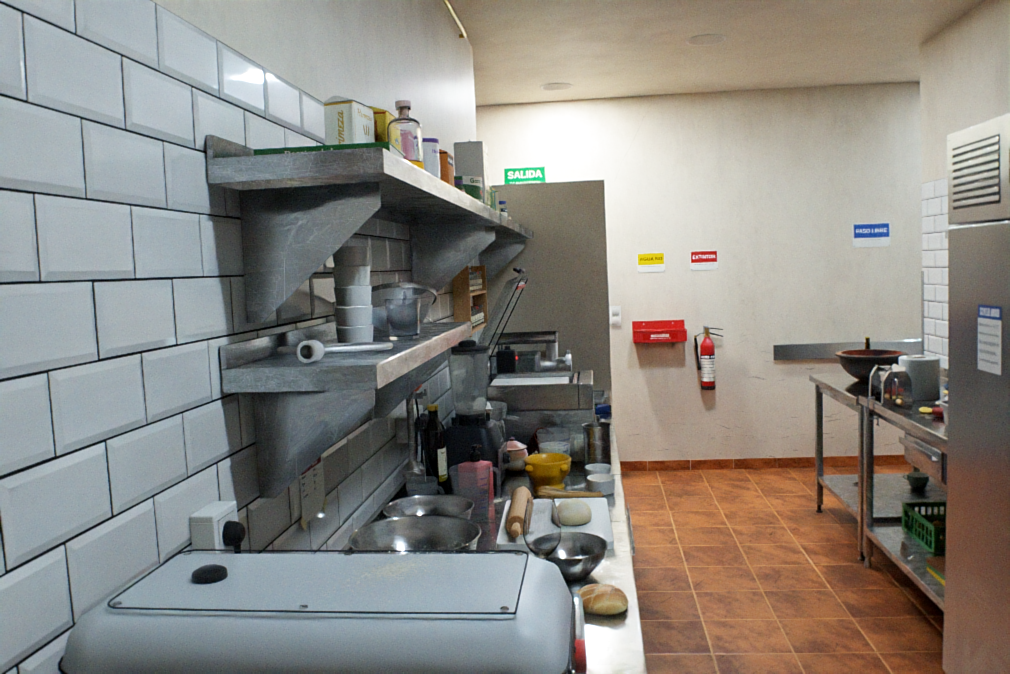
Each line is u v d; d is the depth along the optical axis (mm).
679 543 4688
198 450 1282
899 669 3109
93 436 1010
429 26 3361
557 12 4029
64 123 969
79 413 983
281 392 1481
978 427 2486
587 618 1656
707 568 4279
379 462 2348
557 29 4324
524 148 6268
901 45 4866
